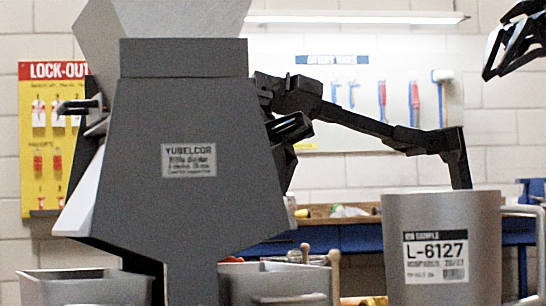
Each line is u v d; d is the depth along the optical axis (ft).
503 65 4.982
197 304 4.544
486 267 4.365
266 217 4.627
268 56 22.253
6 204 20.996
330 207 22.346
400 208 4.394
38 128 21.134
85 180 5.317
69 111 5.189
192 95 4.585
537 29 4.998
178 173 4.554
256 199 4.621
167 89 4.563
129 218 4.501
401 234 4.394
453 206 4.323
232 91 4.623
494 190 4.409
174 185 4.549
